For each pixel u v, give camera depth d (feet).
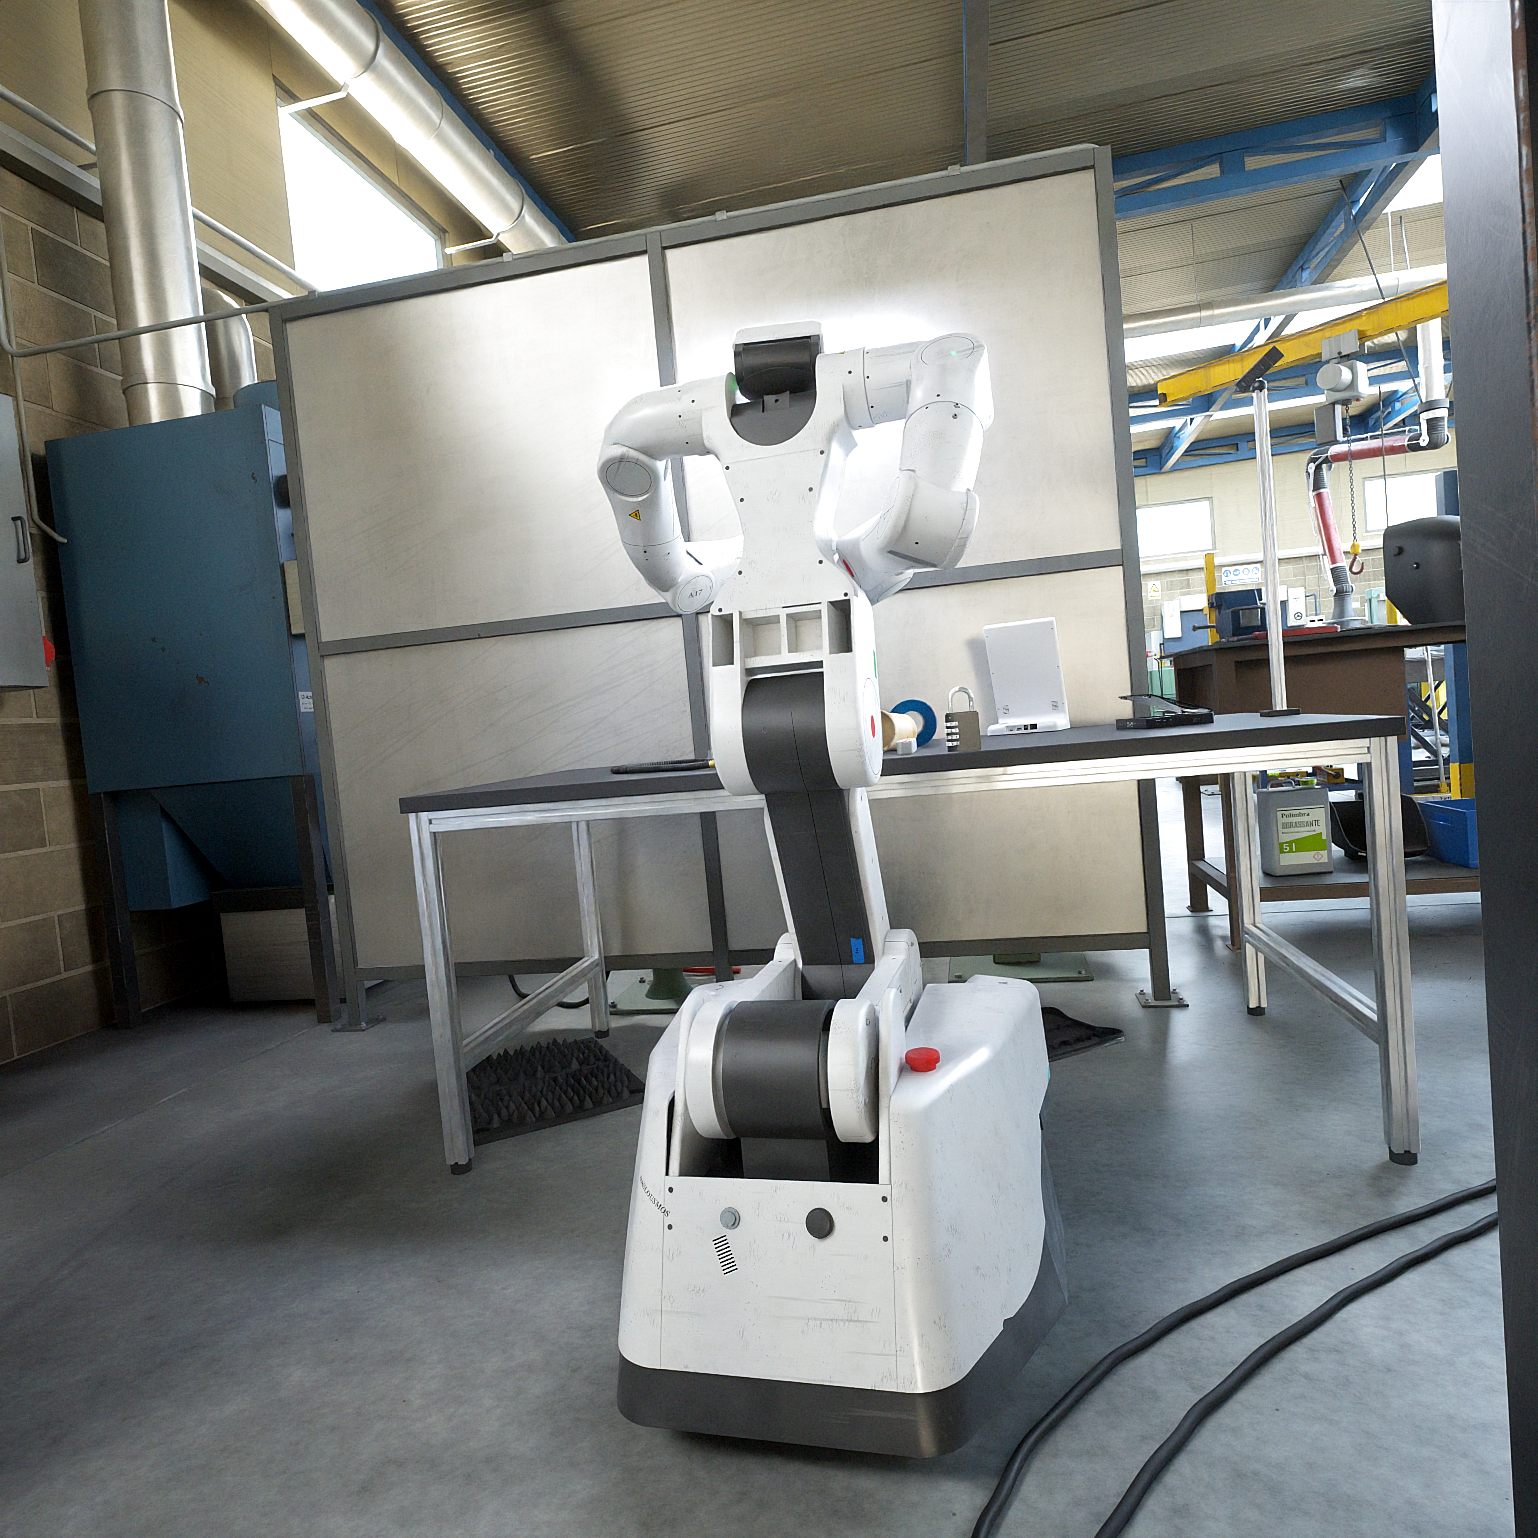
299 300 9.357
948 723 5.555
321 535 9.500
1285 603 51.645
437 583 9.304
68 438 10.122
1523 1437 1.352
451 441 9.183
